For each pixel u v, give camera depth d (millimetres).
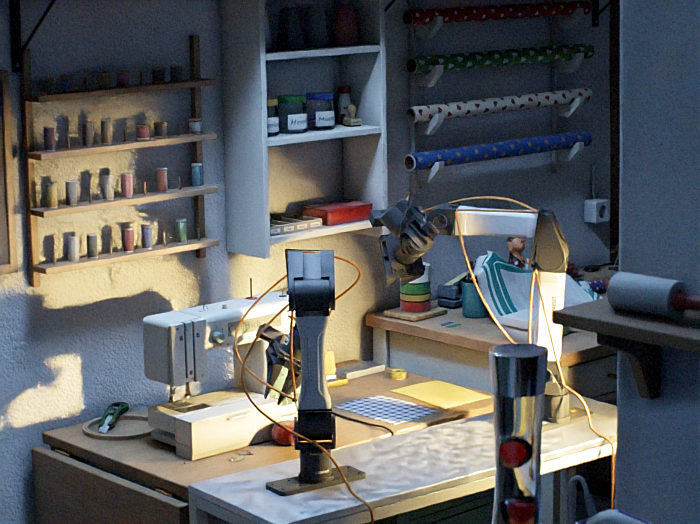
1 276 3785
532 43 4841
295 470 3531
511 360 2227
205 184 4133
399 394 4156
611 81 5090
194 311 3767
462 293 4460
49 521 3856
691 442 2440
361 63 4313
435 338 4332
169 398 3771
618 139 5145
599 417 3866
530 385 2236
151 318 3715
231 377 4261
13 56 3726
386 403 4076
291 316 3434
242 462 3644
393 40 4484
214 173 4147
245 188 4112
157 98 4007
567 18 4844
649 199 2439
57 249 3875
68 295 3910
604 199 5079
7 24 3713
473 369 4286
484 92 4735
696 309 2300
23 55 3729
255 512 3278
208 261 4169
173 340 3659
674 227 2412
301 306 3361
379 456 3615
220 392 3874
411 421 3926
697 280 2395
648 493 2512
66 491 3782
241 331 3789
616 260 4902
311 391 3402
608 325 2331
